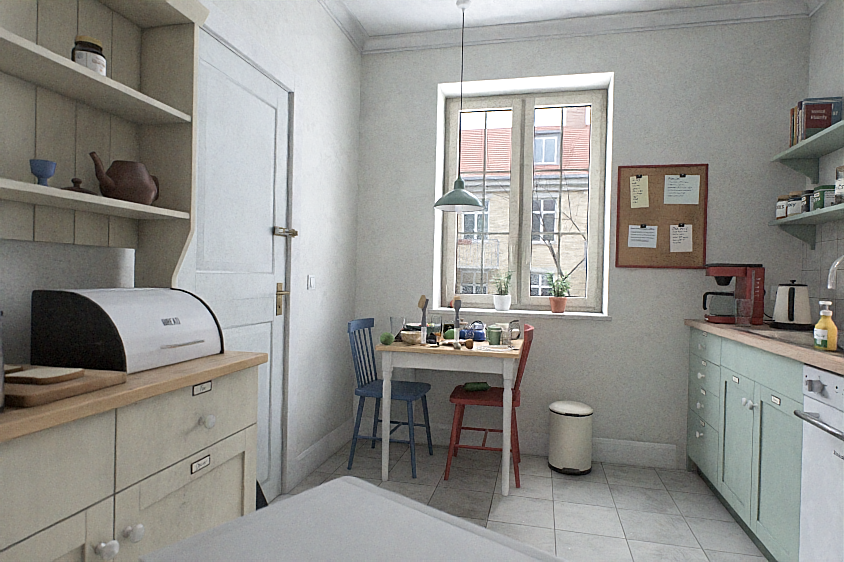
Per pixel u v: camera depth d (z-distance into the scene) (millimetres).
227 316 2059
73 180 1190
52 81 1199
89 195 1172
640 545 2120
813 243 2719
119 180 1300
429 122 3347
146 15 1465
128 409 1010
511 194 3470
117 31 1454
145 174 1352
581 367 3131
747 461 2122
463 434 3285
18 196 1107
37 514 831
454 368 2635
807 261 2793
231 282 2080
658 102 3024
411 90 3375
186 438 1180
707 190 2946
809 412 1590
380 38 3362
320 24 2831
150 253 1538
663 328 3023
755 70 2905
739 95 2925
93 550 938
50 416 823
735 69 2929
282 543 655
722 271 2657
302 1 2616
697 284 2979
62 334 1140
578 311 3393
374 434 3215
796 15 2845
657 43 3024
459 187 2892
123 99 1314
